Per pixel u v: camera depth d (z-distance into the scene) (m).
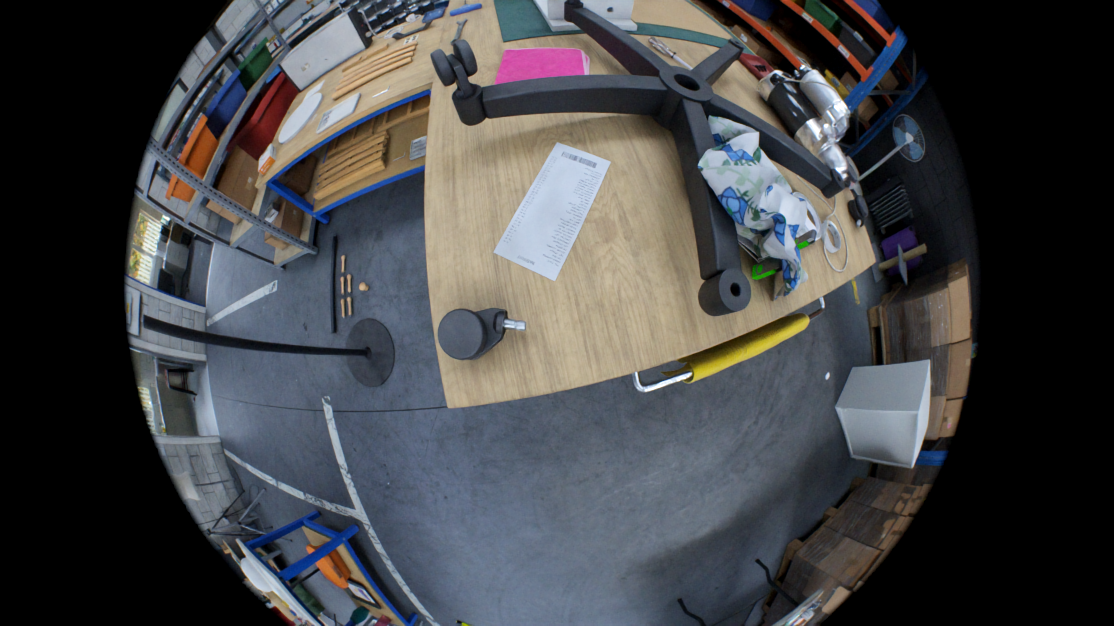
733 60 0.329
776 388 1.020
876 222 1.256
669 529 0.876
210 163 0.342
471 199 0.319
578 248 0.302
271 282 1.201
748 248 0.293
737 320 0.280
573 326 0.283
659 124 0.346
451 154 0.338
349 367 1.077
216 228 1.371
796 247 0.199
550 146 0.336
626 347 0.277
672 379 0.332
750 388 1.031
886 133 0.761
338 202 1.138
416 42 0.770
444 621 0.639
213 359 1.037
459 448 1.006
